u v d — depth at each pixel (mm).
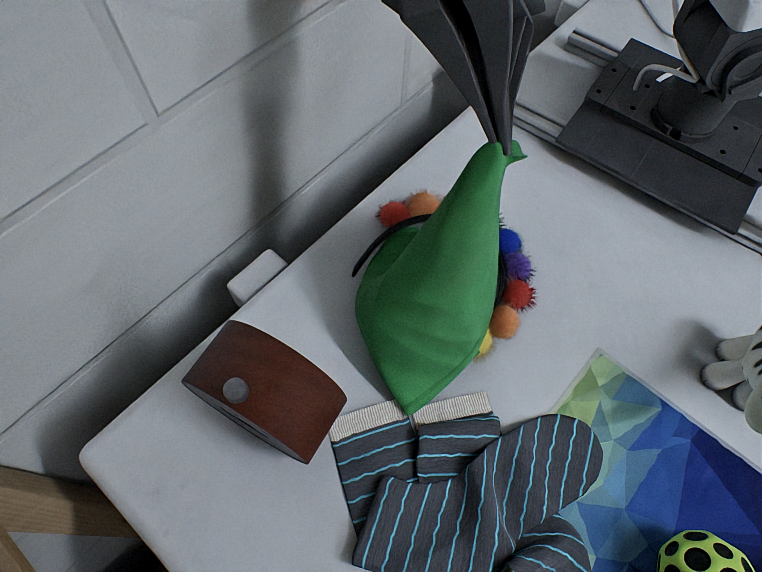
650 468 440
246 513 417
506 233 511
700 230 548
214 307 632
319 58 493
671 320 501
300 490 425
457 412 454
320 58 494
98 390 556
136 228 449
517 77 330
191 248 525
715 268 528
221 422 447
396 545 397
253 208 564
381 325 424
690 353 487
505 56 281
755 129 562
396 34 565
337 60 515
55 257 402
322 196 664
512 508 418
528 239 537
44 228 378
